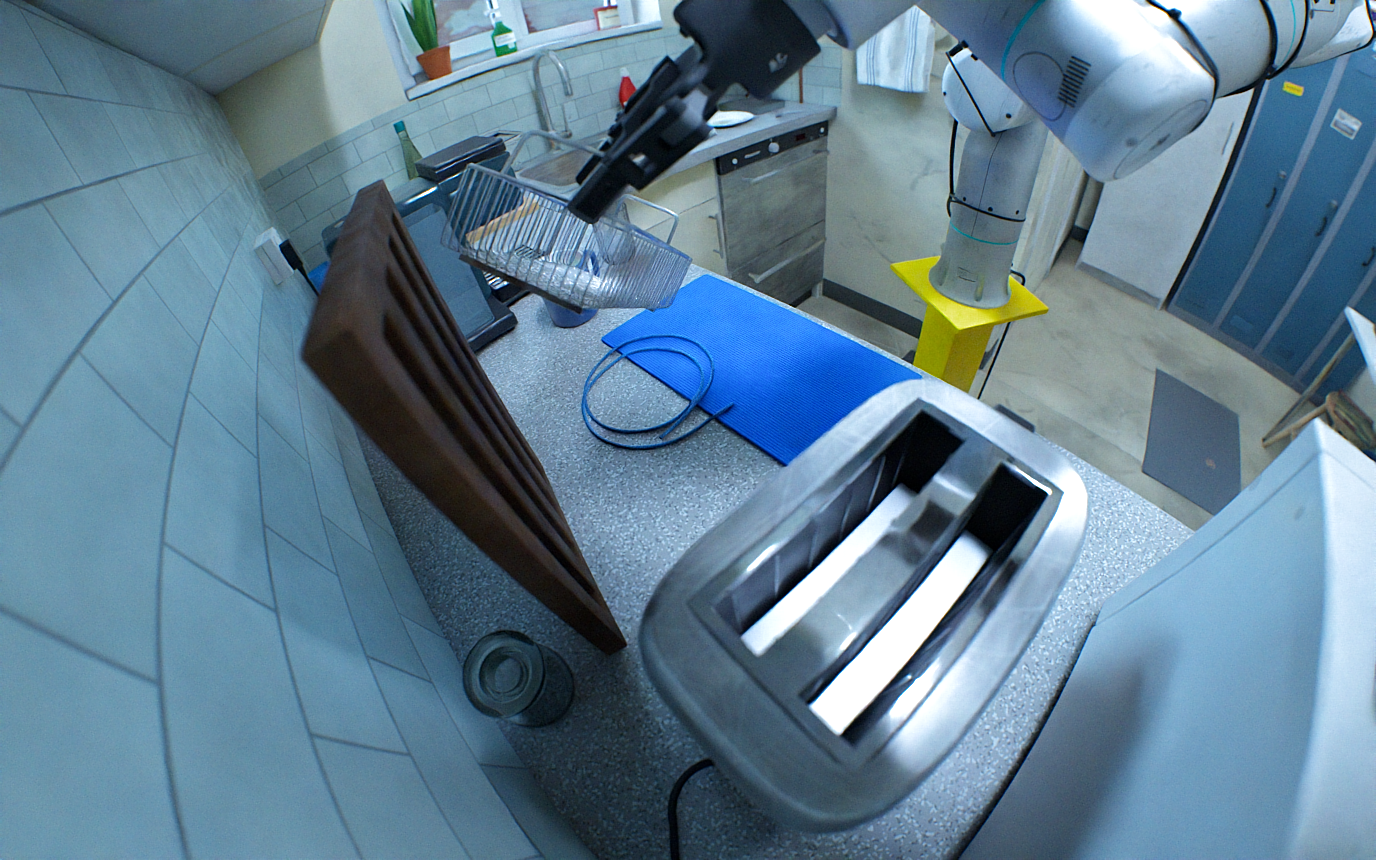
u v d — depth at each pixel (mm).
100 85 136
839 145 1611
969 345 835
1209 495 1240
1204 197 1430
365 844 112
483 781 235
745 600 236
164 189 242
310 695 154
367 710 189
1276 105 921
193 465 166
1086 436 1505
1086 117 177
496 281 782
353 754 151
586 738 323
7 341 57
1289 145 968
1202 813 84
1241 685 109
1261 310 1473
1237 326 1627
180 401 178
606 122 1524
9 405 54
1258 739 82
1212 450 1357
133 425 126
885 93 1337
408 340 179
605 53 1352
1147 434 1468
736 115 1431
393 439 145
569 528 449
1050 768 217
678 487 476
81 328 103
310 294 863
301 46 687
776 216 1637
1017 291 759
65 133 97
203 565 136
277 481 262
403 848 128
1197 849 74
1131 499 396
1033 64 185
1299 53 124
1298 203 1065
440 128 1139
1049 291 2116
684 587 210
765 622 263
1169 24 129
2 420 50
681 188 1292
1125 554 360
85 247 114
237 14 300
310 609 206
